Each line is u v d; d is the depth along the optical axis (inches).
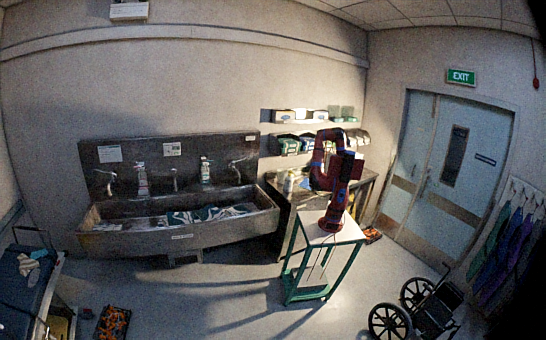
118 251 48.25
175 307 52.94
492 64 21.60
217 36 60.38
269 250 83.88
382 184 84.05
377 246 74.99
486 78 26.30
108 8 47.78
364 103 94.41
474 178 36.01
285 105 77.79
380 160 86.16
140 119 61.61
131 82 57.50
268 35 65.74
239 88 69.75
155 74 59.36
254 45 67.03
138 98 59.62
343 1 57.25
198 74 63.85
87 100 53.91
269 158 82.10
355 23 76.59
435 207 54.68
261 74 70.95
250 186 77.92
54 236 59.25
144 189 60.34
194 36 58.05
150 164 63.53
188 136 65.15
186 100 64.96
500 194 19.88
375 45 80.26
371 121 90.95
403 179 74.68
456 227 40.91
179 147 63.80
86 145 54.60
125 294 54.26
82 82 51.79
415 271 50.85
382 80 80.72
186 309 52.67
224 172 73.34
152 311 49.59
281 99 76.46
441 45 44.49
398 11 48.88
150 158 63.01
